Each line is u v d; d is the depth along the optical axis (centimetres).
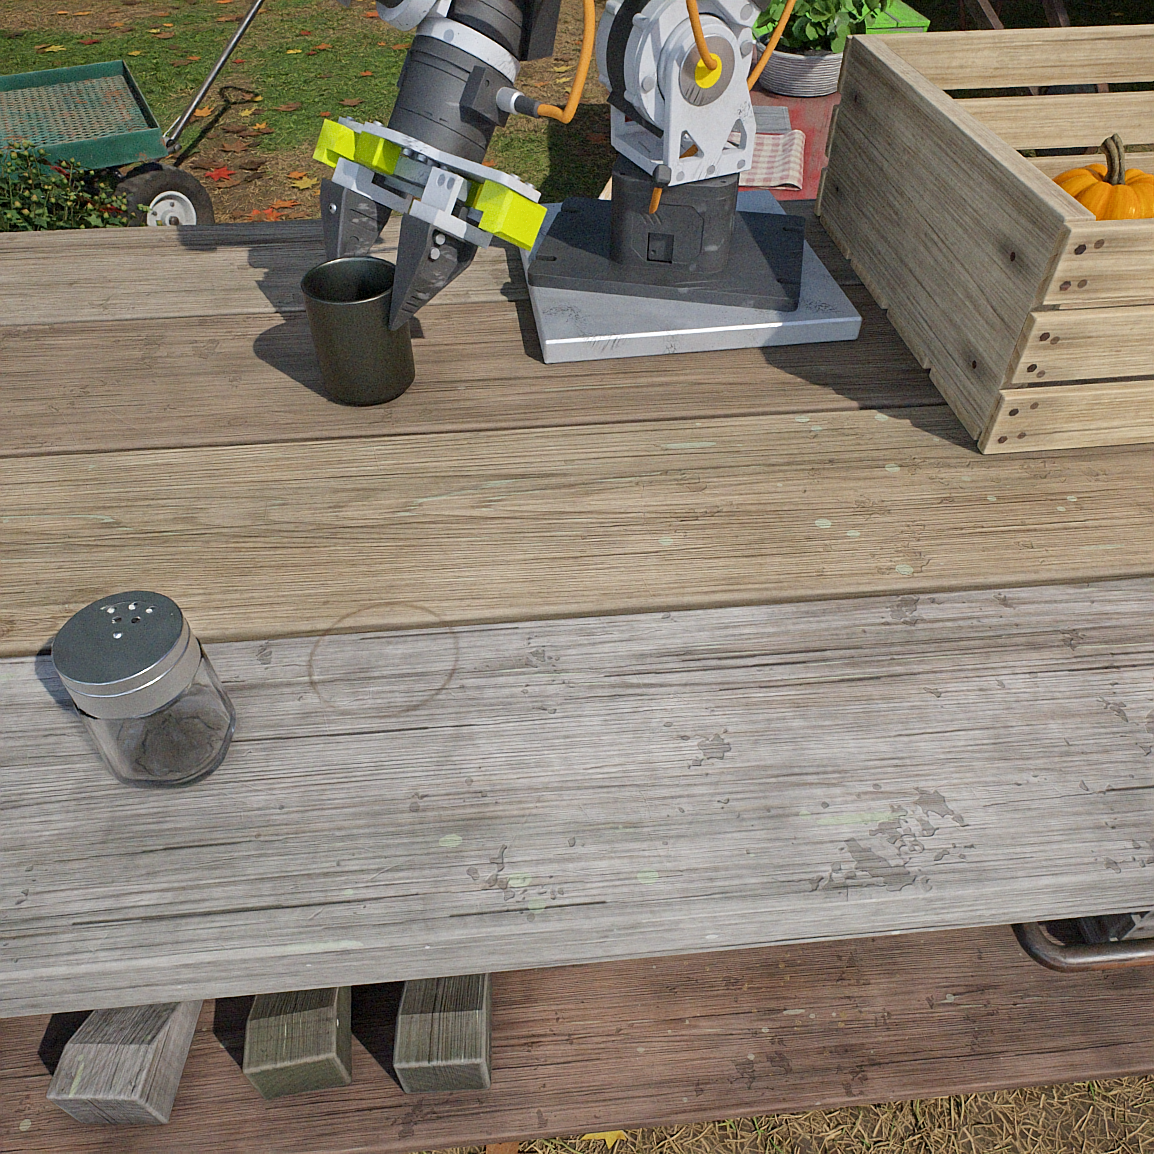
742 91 53.7
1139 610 41.9
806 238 69.5
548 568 44.0
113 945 31.0
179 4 428.1
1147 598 42.4
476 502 47.5
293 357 57.6
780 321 57.3
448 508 47.2
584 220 65.9
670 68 51.1
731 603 42.8
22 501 47.7
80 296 63.4
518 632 41.0
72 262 67.1
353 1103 72.2
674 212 57.7
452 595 42.7
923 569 43.8
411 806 34.7
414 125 47.6
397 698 38.4
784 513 46.8
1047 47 64.8
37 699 38.4
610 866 33.0
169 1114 71.4
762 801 34.9
